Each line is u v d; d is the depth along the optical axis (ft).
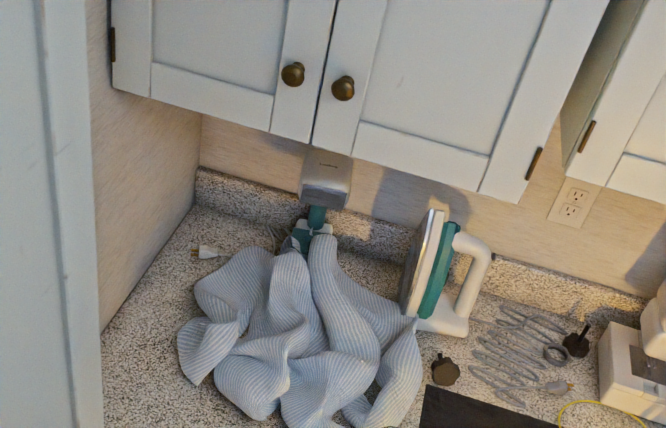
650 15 2.700
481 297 4.937
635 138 3.032
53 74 1.761
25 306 2.035
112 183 3.642
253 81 3.059
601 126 3.012
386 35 2.783
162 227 4.661
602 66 3.066
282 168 4.885
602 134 3.032
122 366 3.949
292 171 4.878
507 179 2.995
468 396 4.215
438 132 2.977
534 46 2.638
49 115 1.816
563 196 4.436
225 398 3.901
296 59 2.915
